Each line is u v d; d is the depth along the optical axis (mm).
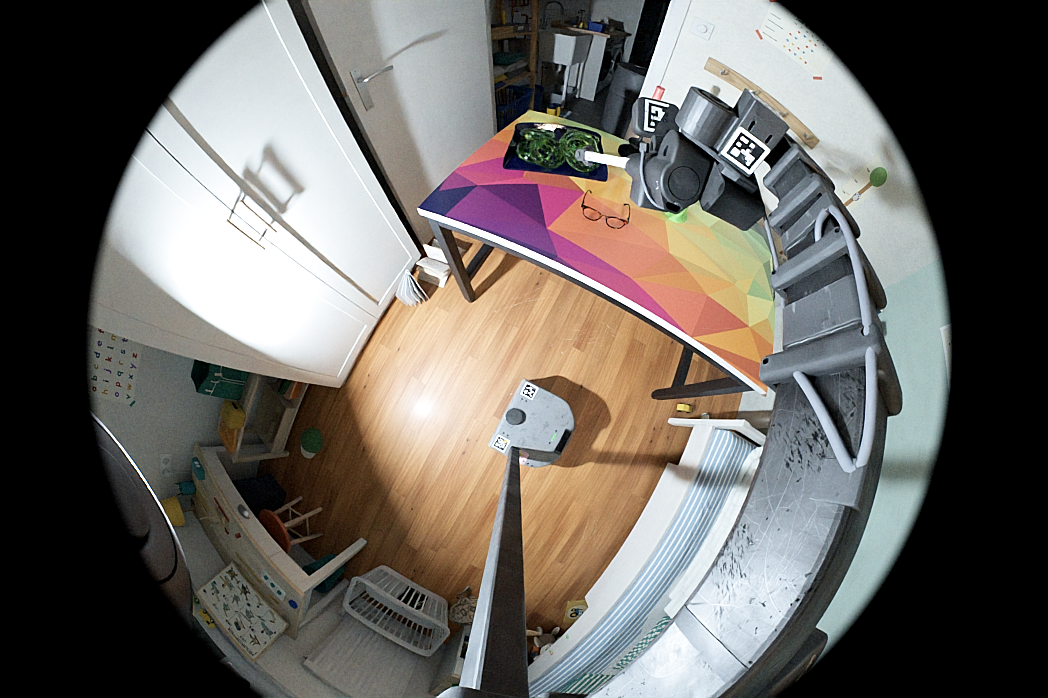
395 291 1270
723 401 1205
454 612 745
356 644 510
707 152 123
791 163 70
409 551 1014
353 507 1061
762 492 52
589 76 1662
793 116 286
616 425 1187
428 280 1355
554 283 1360
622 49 1621
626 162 230
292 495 1043
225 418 626
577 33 1151
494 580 175
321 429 1159
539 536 1055
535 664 613
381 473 1118
